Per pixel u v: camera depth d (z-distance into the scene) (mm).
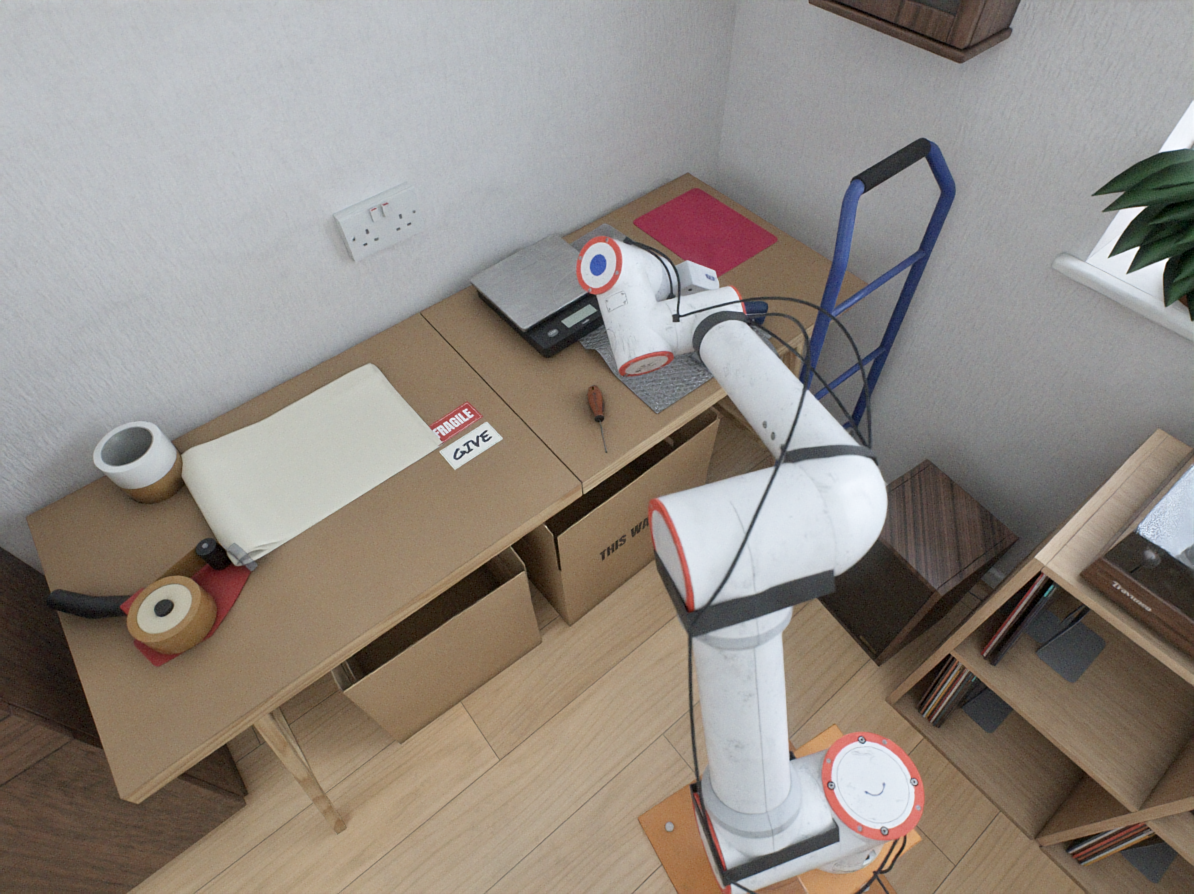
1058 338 1298
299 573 1060
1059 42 1051
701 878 1418
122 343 1095
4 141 849
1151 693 1256
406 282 1376
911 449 1759
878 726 1594
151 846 1333
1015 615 1180
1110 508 1078
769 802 755
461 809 1520
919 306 1509
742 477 652
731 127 1668
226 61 945
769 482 608
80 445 1156
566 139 1407
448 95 1183
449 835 1490
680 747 1581
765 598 621
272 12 944
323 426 1228
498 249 1476
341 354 1338
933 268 1431
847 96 1380
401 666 1336
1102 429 1323
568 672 1692
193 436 1228
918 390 1637
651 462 1938
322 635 1000
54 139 879
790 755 889
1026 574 1065
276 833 1504
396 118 1150
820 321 1222
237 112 993
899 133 1334
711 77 1560
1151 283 1146
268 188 1088
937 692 1494
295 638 998
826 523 612
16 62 812
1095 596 994
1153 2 942
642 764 1562
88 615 992
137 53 878
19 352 1008
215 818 1423
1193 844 1115
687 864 1434
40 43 815
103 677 973
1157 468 1119
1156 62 973
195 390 1228
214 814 1410
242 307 1186
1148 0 945
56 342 1032
